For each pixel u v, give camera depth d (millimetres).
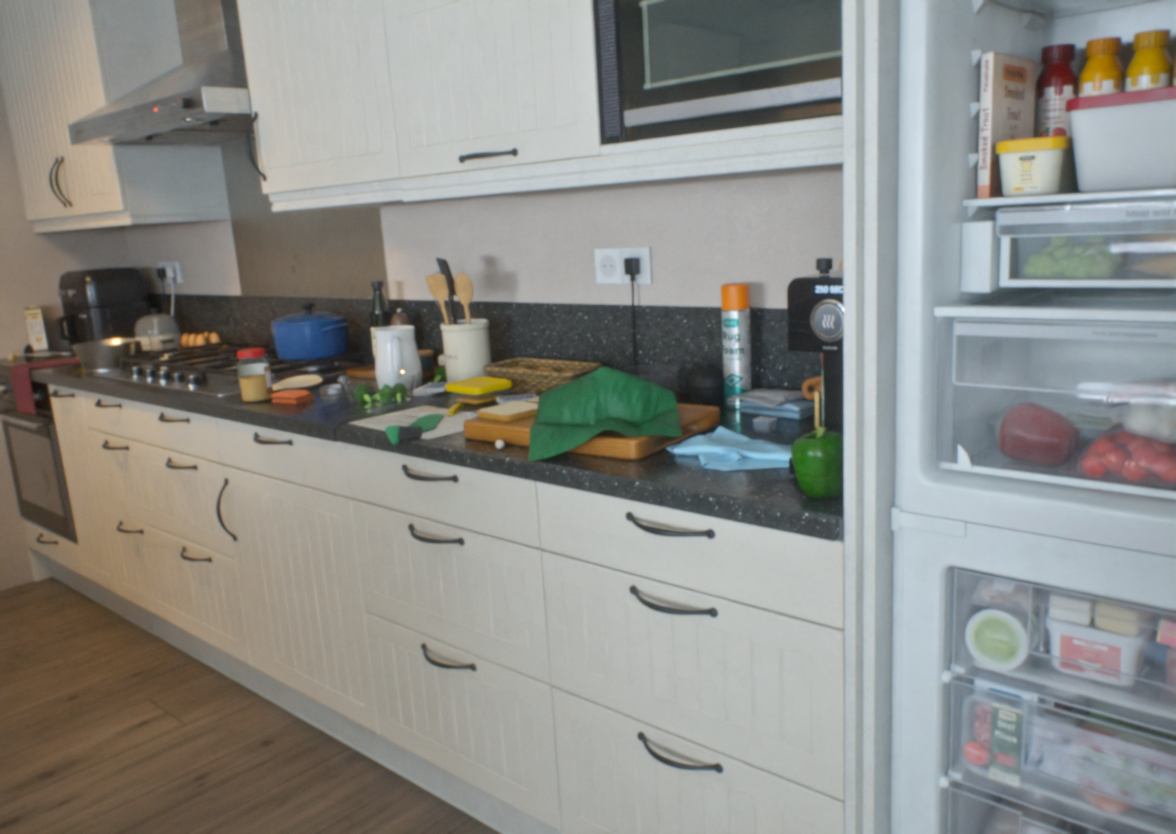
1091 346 1500
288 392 2370
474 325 2393
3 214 3667
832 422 1521
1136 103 1126
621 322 2245
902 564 1321
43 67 3315
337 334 2800
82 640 3271
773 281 1966
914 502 1293
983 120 1254
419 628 2034
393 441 1888
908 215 1219
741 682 1462
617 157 1704
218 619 2724
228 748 2524
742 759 1493
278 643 2499
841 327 1354
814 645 1357
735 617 1444
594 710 1706
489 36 1852
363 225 2872
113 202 3156
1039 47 1440
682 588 1509
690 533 1442
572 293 2355
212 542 2646
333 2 2157
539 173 1840
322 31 2206
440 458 1828
